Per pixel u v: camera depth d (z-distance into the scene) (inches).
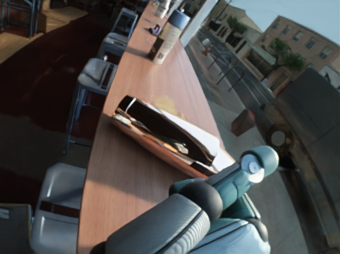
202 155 8.92
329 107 97.32
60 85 55.80
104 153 8.65
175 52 29.74
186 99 18.74
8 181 24.98
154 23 39.97
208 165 8.98
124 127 8.88
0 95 34.93
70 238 11.22
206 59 240.56
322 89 105.81
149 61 20.32
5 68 40.98
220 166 9.42
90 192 6.71
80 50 78.64
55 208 29.80
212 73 198.72
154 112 9.13
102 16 135.73
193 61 187.31
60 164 15.82
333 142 88.21
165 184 9.59
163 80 18.77
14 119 35.32
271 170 3.07
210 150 9.10
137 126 8.69
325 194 80.68
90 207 6.21
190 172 9.38
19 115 37.29
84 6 132.32
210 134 10.04
